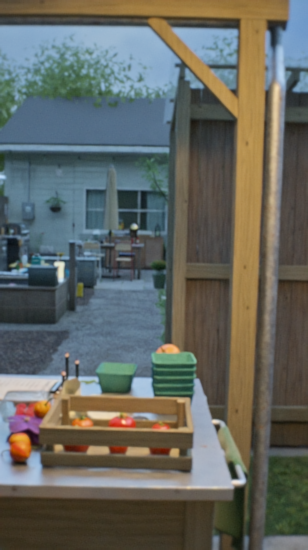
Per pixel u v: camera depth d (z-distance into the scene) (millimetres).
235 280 2042
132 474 1171
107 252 14885
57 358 5658
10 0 1921
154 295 10283
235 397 2092
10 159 15015
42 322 7376
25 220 15204
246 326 2062
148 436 1178
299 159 3316
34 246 15287
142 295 10250
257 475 2149
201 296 3402
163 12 1933
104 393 1707
